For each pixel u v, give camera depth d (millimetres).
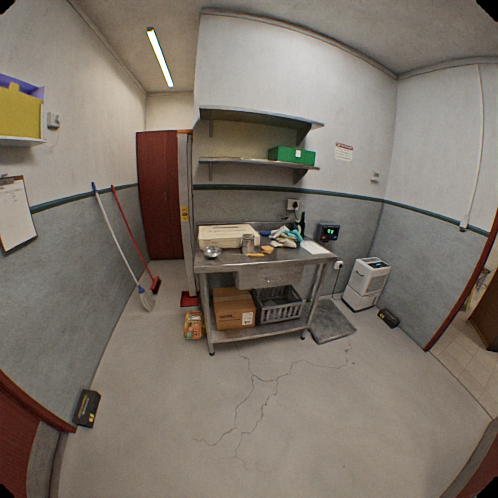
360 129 1275
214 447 660
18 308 455
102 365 1007
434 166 1029
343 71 1021
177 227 2504
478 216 729
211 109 857
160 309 1691
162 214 2377
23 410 312
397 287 1525
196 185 1232
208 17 689
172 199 2325
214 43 805
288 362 1224
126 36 772
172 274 2332
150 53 1098
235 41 821
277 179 1339
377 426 682
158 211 2346
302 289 1892
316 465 548
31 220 555
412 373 966
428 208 1158
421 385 847
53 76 451
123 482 370
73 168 874
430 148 1021
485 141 540
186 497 385
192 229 1432
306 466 552
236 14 698
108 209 1411
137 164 2017
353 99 1145
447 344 1118
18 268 485
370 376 1033
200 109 849
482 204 685
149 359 1152
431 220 1141
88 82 771
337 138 1280
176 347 1297
